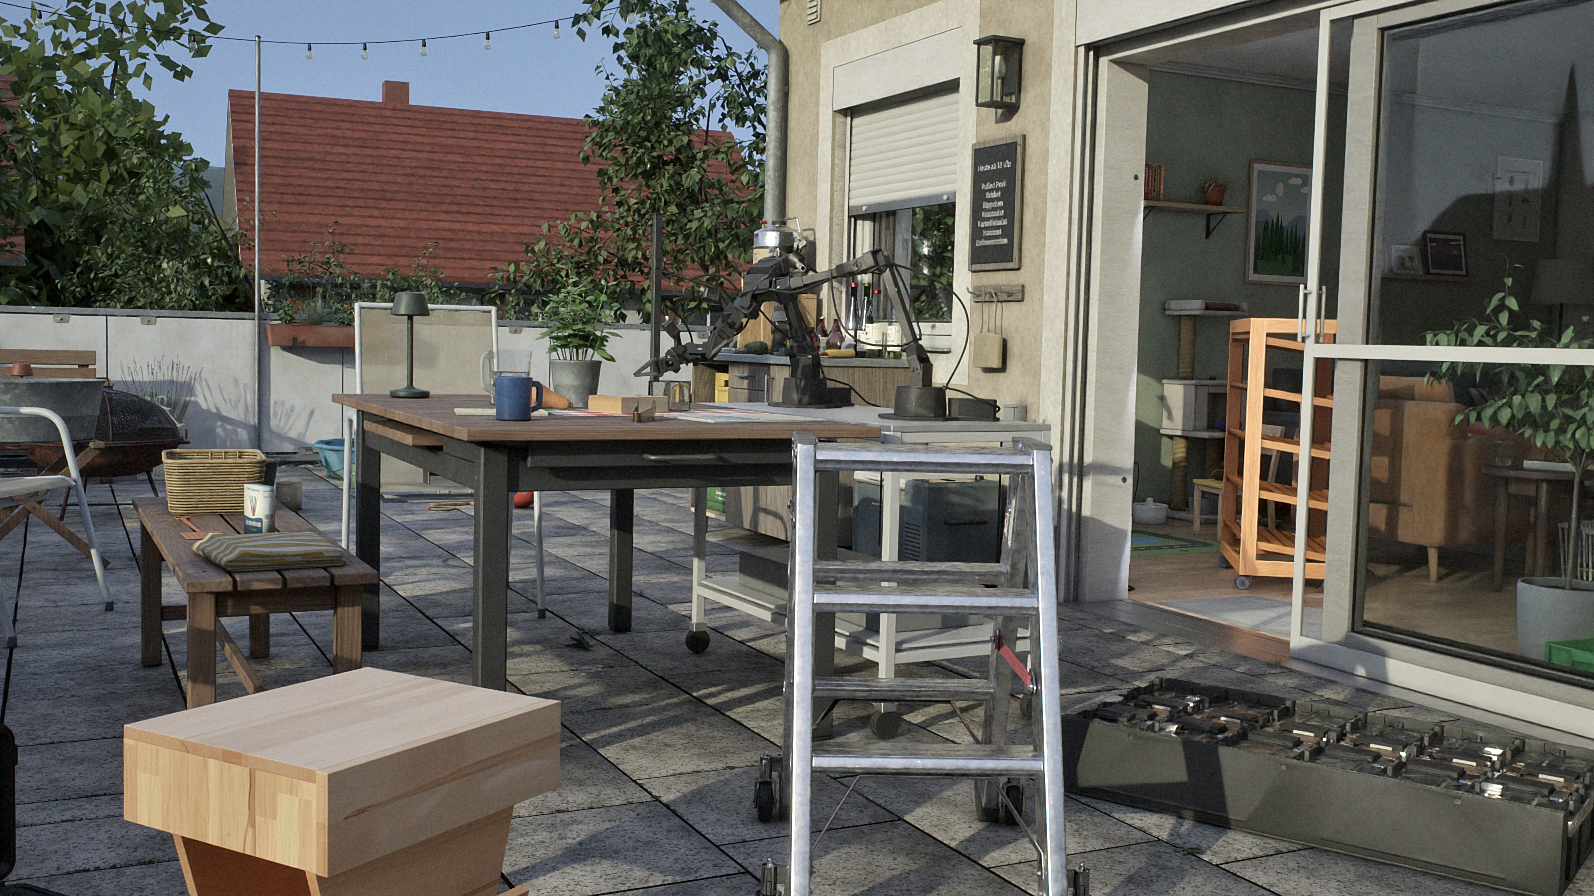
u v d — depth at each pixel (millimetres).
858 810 2973
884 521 3482
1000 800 3063
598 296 4011
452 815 2018
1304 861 2743
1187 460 8234
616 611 4671
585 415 3539
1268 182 8556
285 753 1902
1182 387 8129
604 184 20245
